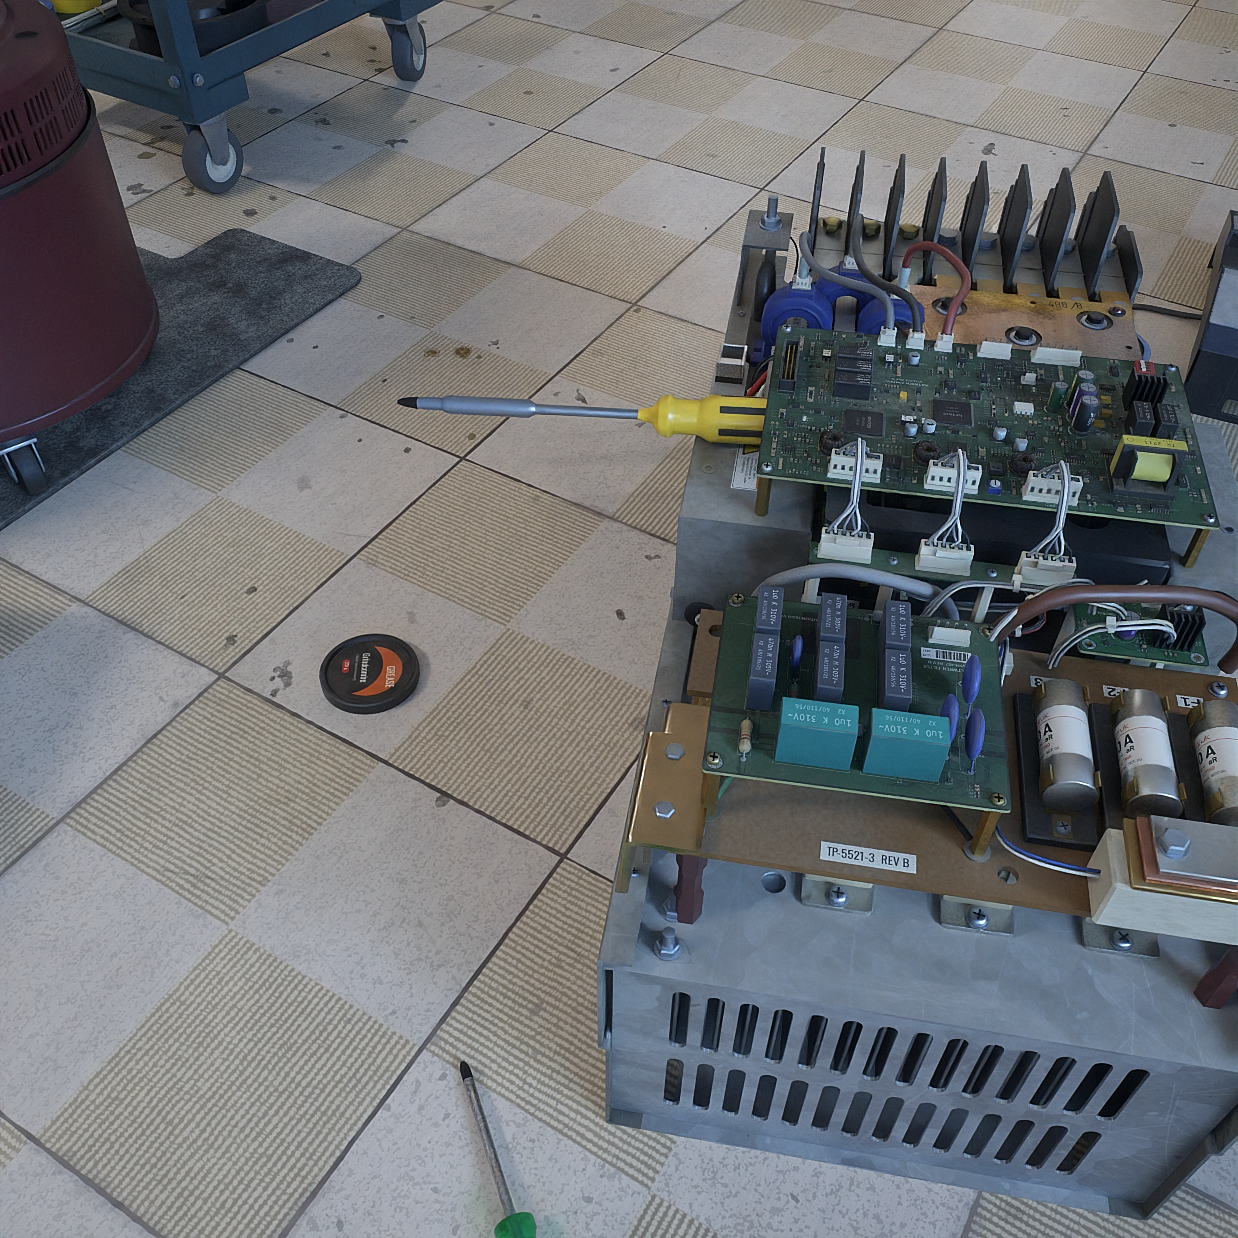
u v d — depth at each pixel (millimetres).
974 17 1838
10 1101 671
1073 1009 529
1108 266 895
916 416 635
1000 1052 600
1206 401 1117
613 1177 646
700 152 1507
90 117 953
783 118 1579
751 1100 630
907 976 539
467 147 1511
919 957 546
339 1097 674
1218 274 1143
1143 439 585
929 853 506
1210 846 462
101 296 984
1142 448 581
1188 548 594
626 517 1021
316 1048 694
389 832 798
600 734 857
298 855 785
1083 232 905
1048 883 496
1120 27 1814
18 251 898
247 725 860
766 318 824
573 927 750
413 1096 675
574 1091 678
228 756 841
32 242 905
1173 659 566
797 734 479
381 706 866
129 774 829
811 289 813
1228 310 1105
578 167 1476
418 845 791
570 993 719
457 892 767
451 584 963
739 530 623
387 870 777
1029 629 588
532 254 1328
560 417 1119
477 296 1266
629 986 563
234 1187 640
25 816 804
